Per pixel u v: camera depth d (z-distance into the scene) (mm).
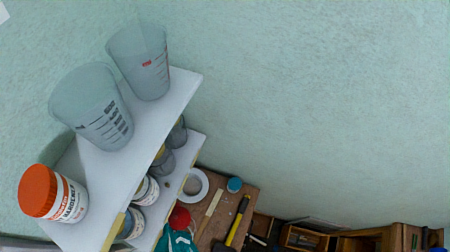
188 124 617
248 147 599
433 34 140
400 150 340
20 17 104
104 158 245
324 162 510
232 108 458
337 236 1390
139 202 385
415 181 404
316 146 460
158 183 481
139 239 393
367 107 296
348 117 336
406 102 244
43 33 145
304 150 496
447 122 217
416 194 458
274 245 1429
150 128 282
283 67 306
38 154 190
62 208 151
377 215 752
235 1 236
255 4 230
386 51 201
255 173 777
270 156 598
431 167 327
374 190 543
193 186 860
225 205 825
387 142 341
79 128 173
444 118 216
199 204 816
